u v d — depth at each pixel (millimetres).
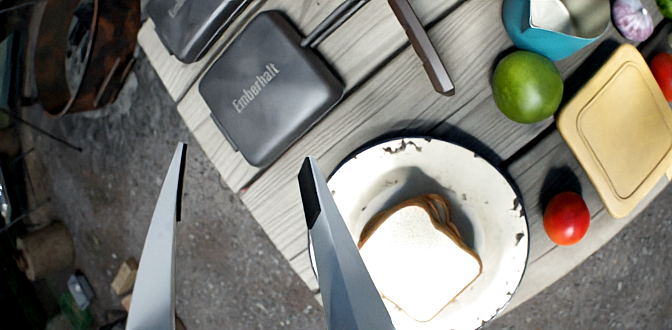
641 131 231
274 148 374
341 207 393
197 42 382
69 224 1963
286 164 420
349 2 315
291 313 1407
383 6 342
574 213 279
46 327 2114
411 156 355
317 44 361
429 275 335
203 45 393
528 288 355
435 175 358
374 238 345
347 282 121
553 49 238
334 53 372
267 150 375
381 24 348
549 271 343
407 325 399
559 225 288
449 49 332
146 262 97
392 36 348
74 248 2012
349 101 379
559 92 254
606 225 308
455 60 332
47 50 1429
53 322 2151
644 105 224
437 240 325
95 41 1136
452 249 322
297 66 342
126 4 1240
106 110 1541
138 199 1583
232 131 384
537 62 250
